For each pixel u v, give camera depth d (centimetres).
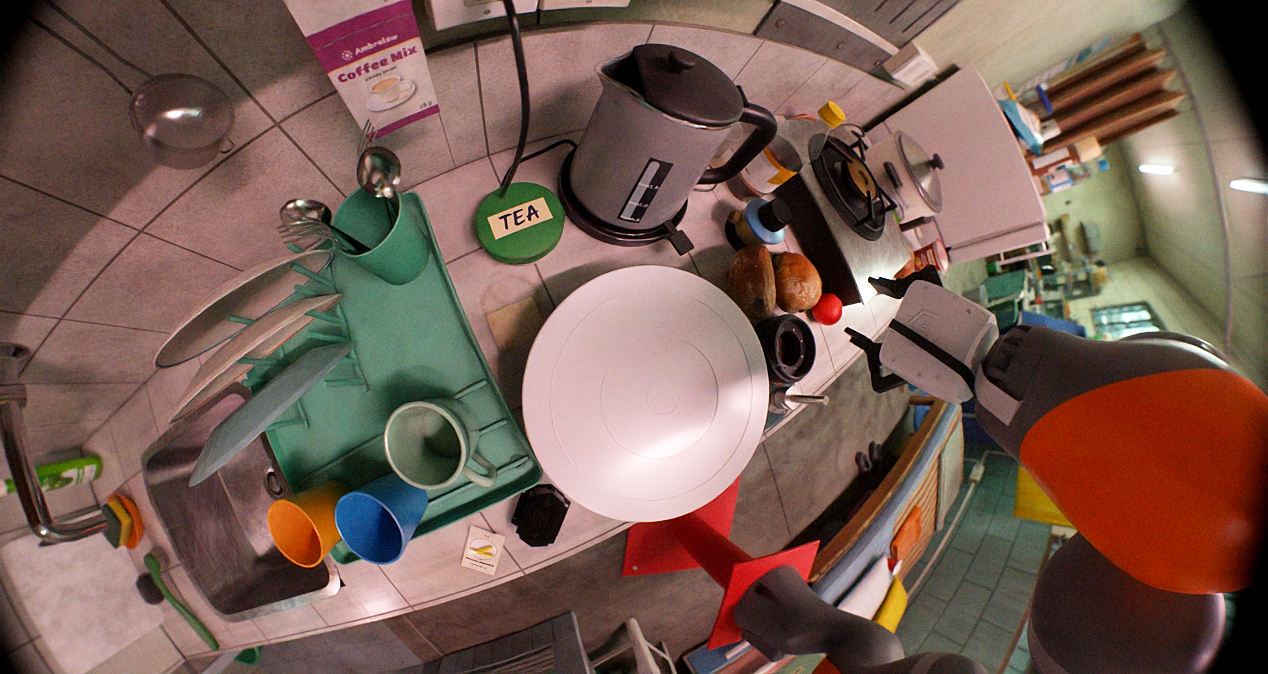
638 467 31.6
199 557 19.9
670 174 27.3
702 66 20.4
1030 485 69.5
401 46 12.1
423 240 30.9
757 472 134.8
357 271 31.5
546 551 35.8
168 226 10.5
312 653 70.4
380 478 26.4
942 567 97.7
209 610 16.9
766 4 21.4
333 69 10.6
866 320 53.0
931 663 17.5
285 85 10.8
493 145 35.5
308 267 26.1
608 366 31.5
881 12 20.2
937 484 118.3
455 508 32.9
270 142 13.9
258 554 32.8
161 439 18.5
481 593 101.6
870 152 52.7
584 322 31.3
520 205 34.0
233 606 20.3
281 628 21.9
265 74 8.9
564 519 36.8
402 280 31.6
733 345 34.9
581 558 113.3
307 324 29.2
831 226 40.4
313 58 10.6
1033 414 8.7
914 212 49.8
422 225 34.0
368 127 15.7
